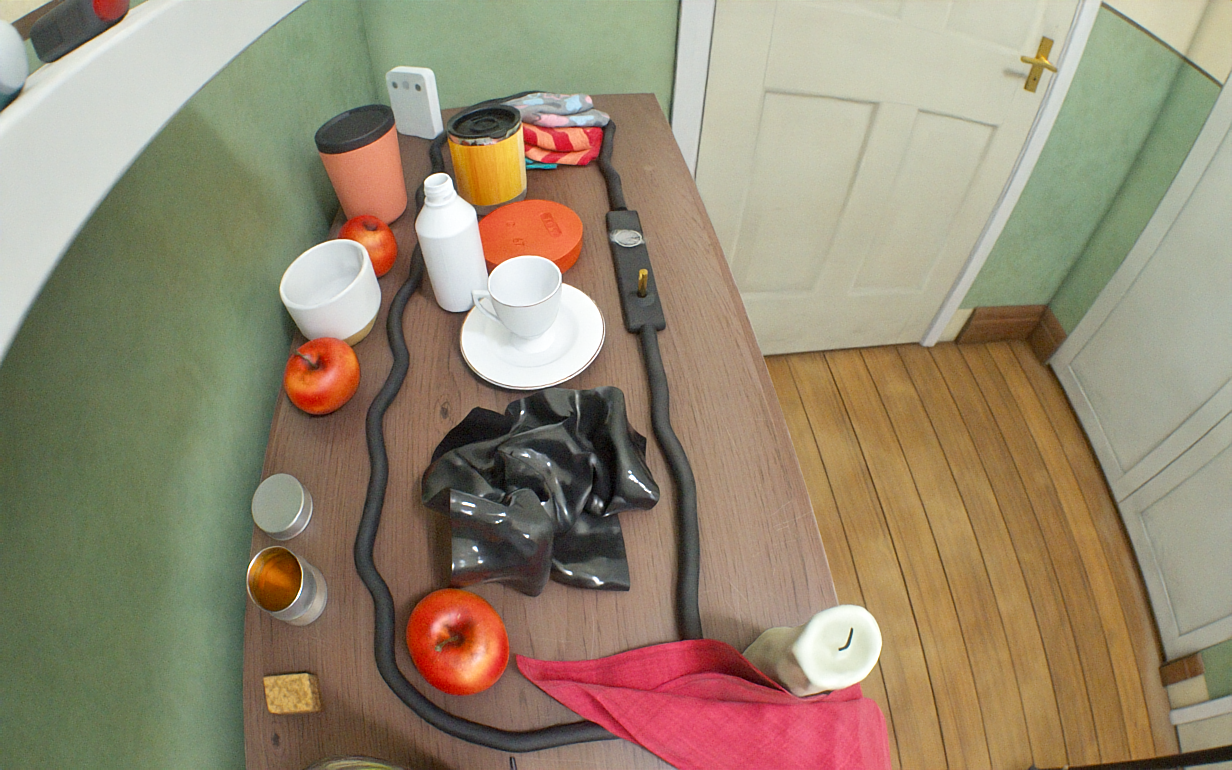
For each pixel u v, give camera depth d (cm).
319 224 57.7
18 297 6.2
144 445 25.2
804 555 36.7
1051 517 123.0
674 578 35.8
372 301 44.7
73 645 14.6
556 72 81.3
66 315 18.2
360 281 42.0
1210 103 65.3
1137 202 102.9
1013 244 127.0
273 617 31.6
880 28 77.0
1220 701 60.2
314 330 42.1
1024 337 164.6
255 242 42.3
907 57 81.8
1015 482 130.6
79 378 19.3
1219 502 78.8
